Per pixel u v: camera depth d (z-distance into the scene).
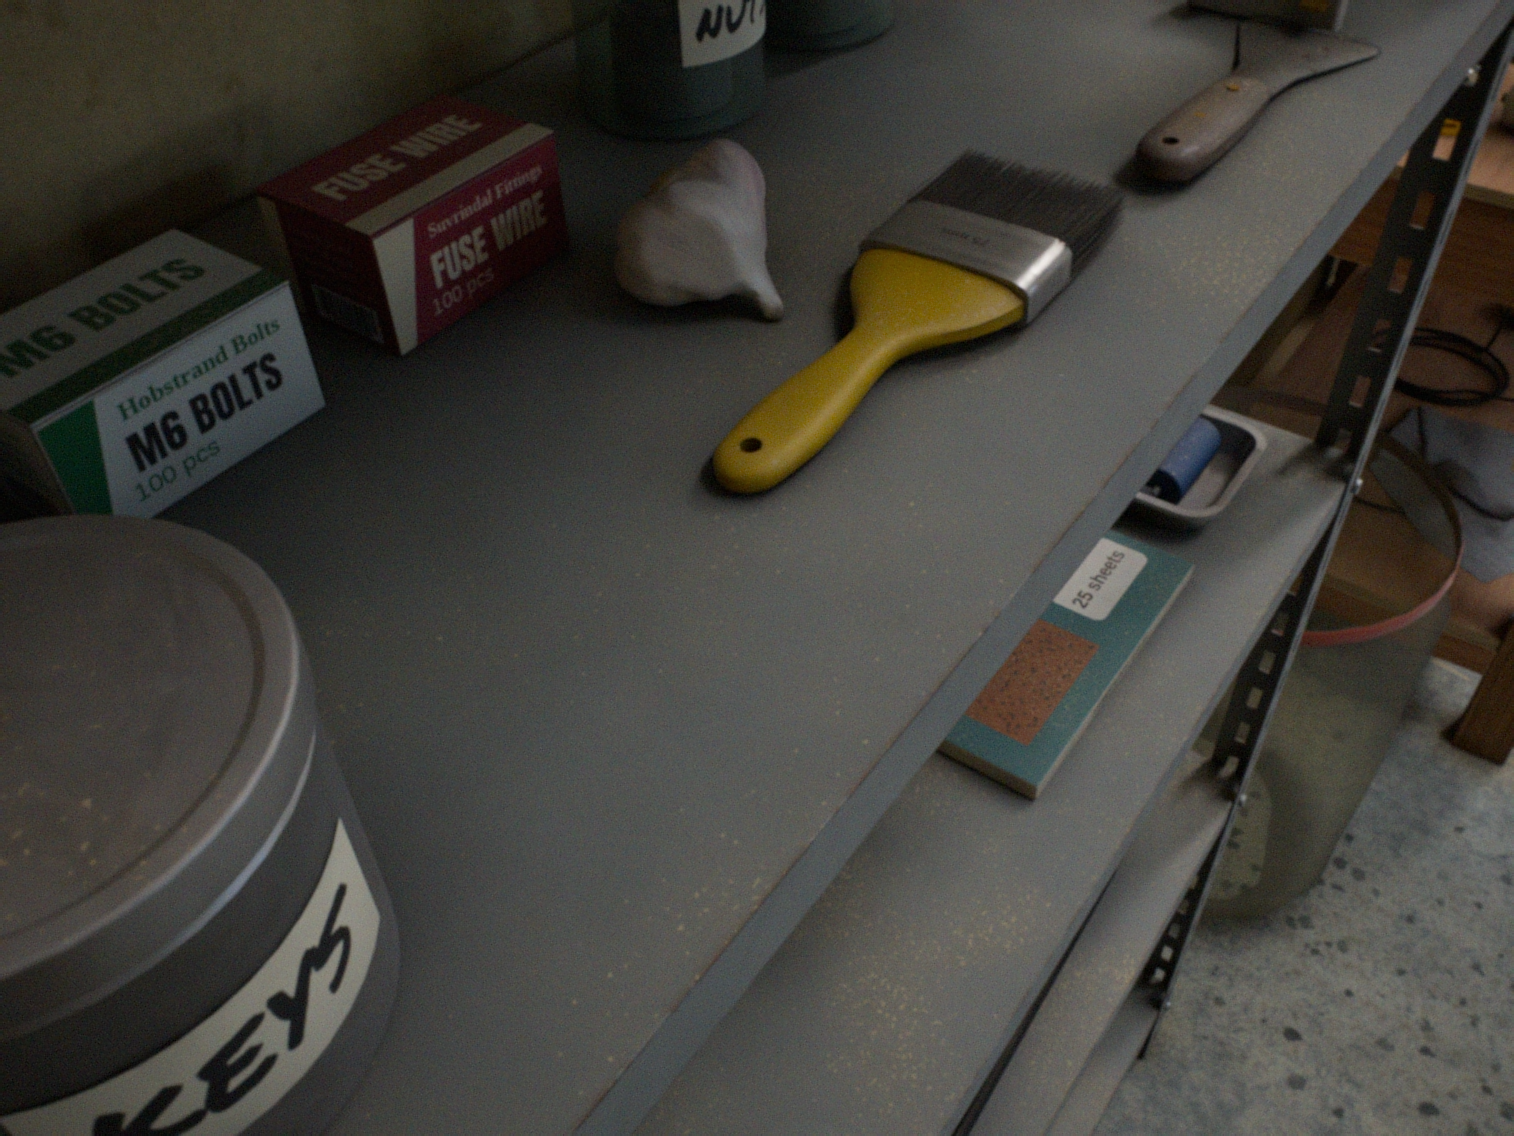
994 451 0.448
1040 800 0.806
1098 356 0.486
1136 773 0.818
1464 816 1.884
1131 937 1.182
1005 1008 0.709
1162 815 1.276
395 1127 0.286
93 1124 0.236
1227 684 0.897
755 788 0.349
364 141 0.515
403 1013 0.305
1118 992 1.144
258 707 0.240
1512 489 2.053
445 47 0.665
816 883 0.353
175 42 0.549
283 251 0.503
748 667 0.380
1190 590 0.932
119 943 0.212
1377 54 0.669
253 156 0.599
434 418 0.470
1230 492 0.961
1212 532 0.975
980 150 0.606
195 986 0.233
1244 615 0.913
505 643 0.389
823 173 0.594
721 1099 0.677
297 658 0.249
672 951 0.315
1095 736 0.840
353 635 0.394
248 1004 0.246
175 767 0.232
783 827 0.340
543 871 0.332
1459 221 1.545
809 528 0.422
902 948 0.736
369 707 0.373
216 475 0.450
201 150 0.577
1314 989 1.700
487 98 0.661
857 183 0.587
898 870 0.773
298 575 0.413
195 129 0.571
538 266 0.540
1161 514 0.966
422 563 0.416
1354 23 0.698
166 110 0.557
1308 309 2.821
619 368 0.489
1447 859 1.834
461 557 0.417
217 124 0.579
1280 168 0.586
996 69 0.669
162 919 0.217
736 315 0.513
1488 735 1.927
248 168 0.600
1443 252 1.575
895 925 0.747
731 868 0.331
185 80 0.559
